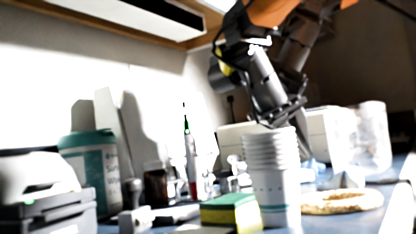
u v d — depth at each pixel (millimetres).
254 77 594
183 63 1214
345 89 2230
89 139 648
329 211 460
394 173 741
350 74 2214
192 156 692
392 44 2089
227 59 636
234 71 634
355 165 600
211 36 1160
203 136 1027
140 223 476
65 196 441
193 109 1031
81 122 814
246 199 514
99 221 634
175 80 1158
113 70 927
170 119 921
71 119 793
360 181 560
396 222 387
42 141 725
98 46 896
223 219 489
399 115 2049
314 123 1042
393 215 416
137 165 765
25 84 713
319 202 472
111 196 659
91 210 476
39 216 395
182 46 1190
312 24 717
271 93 599
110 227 567
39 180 453
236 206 484
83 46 855
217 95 1383
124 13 807
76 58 831
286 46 741
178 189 749
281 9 557
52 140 744
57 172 482
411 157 996
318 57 2323
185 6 944
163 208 604
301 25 723
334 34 2232
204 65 1334
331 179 571
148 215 498
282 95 609
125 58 973
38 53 749
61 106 776
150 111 865
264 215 437
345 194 540
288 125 589
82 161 641
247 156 445
